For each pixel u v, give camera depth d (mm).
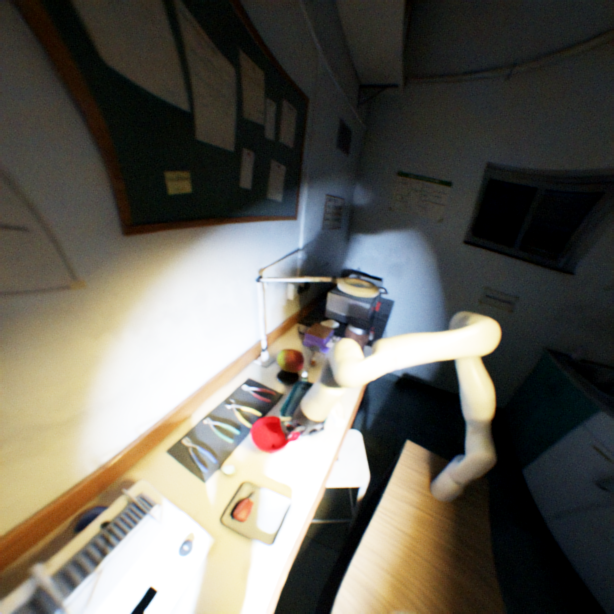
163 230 472
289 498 560
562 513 1101
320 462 670
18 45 275
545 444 1325
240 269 811
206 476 565
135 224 410
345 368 424
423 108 1304
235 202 661
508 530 1171
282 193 868
